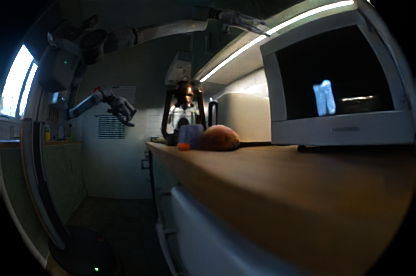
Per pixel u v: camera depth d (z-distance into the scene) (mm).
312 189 51
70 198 886
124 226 1058
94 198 1496
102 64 1623
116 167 1780
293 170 96
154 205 958
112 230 906
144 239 925
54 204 304
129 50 1815
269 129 499
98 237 494
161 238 215
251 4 381
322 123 177
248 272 58
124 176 1826
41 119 289
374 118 77
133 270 452
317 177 67
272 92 278
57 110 1186
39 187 203
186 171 161
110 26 1378
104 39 233
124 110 666
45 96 292
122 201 1682
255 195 64
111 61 1694
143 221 1264
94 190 1573
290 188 59
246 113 466
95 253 317
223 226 129
